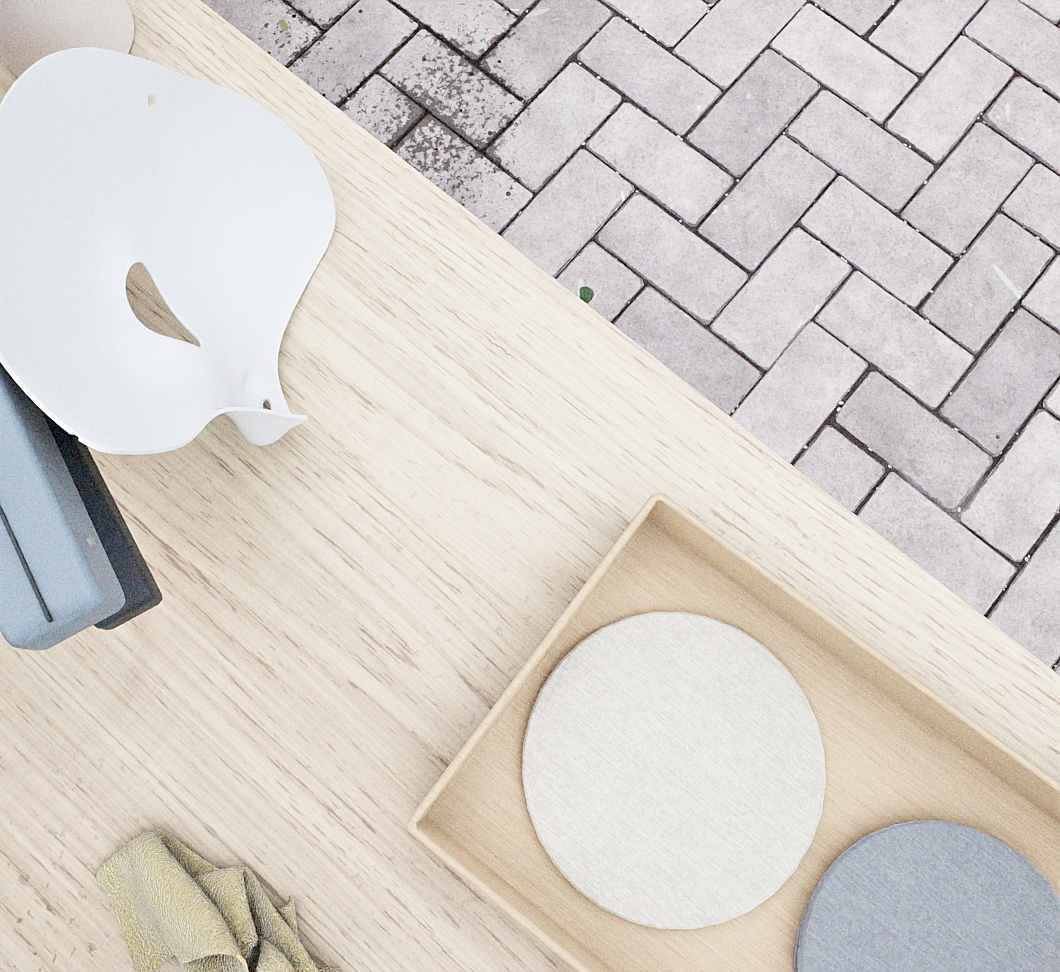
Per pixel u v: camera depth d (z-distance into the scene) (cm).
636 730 36.6
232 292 39.3
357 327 41.4
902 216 138.4
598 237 137.1
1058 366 133.0
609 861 35.5
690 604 38.3
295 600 38.6
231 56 44.5
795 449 129.9
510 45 144.4
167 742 37.2
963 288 135.7
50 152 31.0
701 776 36.3
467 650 38.2
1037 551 127.0
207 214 38.3
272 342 40.2
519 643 38.3
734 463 40.1
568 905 35.6
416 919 35.8
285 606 38.5
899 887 34.9
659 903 35.2
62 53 30.6
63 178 31.8
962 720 33.8
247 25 144.9
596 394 40.8
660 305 134.6
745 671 37.2
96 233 33.8
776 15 146.0
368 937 35.7
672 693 37.0
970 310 134.9
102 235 34.0
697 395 40.8
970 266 136.5
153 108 34.6
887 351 133.3
